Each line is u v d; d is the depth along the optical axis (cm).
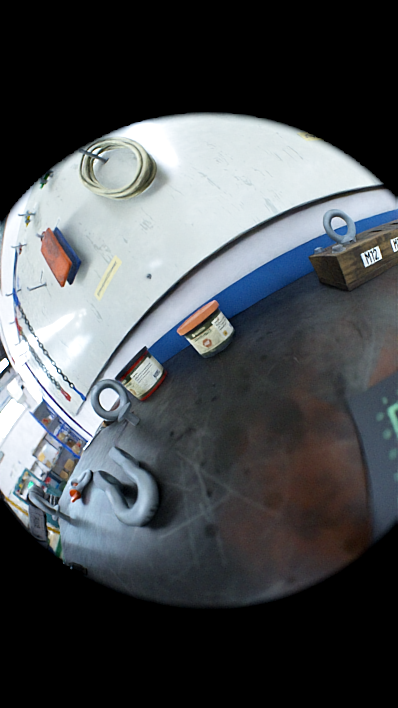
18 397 163.5
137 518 5.8
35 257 21.4
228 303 30.4
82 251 22.6
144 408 25.5
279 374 11.2
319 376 8.3
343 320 9.5
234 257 25.5
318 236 17.6
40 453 201.1
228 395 13.6
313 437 5.9
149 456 13.4
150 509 6.6
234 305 30.4
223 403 13.2
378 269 7.5
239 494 5.9
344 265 9.5
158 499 7.8
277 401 9.5
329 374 7.7
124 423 26.7
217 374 17.9
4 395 163.4
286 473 5.4
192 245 21.7
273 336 15.8
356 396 5.1
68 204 12.4
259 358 14.7
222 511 5.4
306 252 20.3
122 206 16.4
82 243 21.2
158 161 9.5
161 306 34.5
